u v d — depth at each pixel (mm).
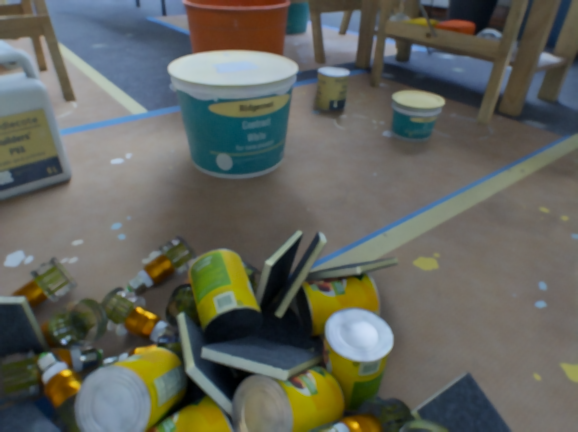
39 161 864
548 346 579
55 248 733
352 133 1202
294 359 439
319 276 593
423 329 600
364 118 1306
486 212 866
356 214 848
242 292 508
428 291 666
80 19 2714
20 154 833
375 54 1528
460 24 1567
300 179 965
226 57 1001
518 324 612
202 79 843
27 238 755
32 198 869
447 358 559
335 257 731
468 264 724
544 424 483
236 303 490
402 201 894
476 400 458
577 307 643
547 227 825
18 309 469
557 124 1312
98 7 3180
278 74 887
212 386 408
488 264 725
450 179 983
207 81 832
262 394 398
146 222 806
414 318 617
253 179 959
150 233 777
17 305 465
